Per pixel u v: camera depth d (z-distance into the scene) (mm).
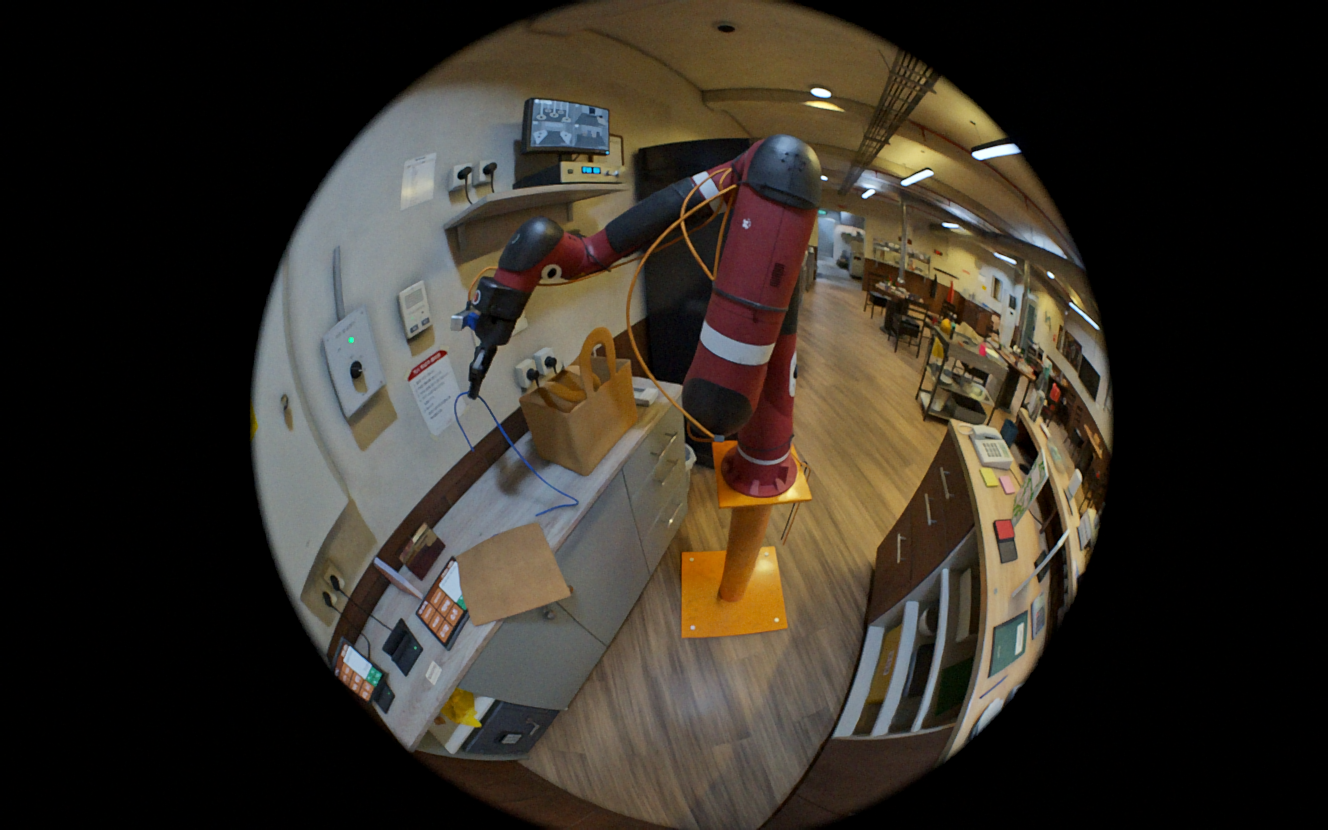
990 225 1928
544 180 575
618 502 943
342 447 351
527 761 438
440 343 628
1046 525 277
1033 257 894
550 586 608
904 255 3335
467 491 794
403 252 407
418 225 411
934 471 896
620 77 665
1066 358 1489
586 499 790
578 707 820
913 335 3368
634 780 475
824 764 368
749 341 398
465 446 782
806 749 556
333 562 247
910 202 2689
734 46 511
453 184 419
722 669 1017
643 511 1133
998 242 1710
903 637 659
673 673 1012
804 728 672
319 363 244
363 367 363
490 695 406
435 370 632
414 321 498
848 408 2519
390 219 311
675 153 1005
